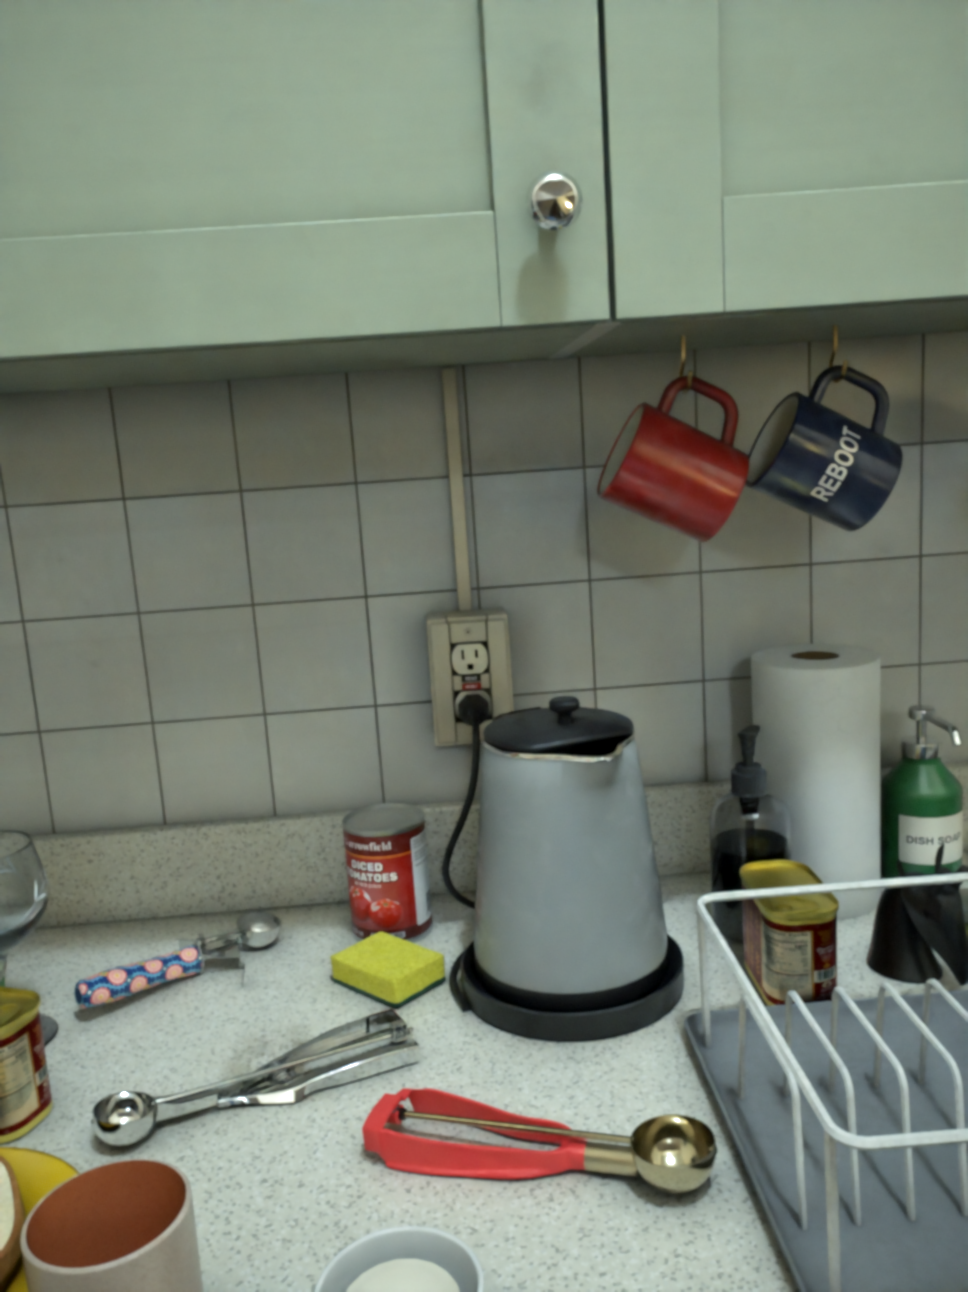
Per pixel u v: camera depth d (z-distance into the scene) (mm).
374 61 671
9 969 987
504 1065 782
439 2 666
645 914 829
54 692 1045
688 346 971
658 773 1089
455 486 1020
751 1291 567
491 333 721
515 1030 818
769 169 693
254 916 1012
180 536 1024
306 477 1019
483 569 1043
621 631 1061
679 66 672
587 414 1021
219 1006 894
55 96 666
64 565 1023
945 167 698
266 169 679
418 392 1010
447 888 992
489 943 842
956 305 759
